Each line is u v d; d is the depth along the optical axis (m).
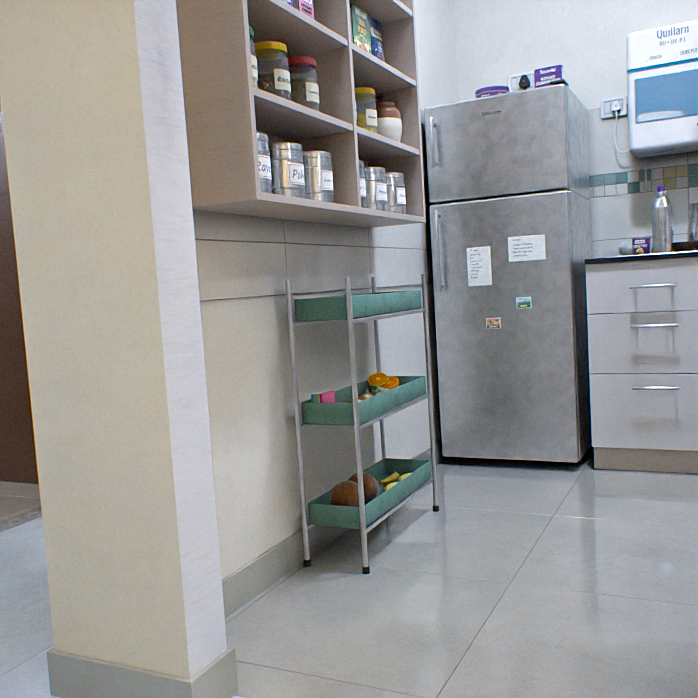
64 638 1.571
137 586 1.467
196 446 1.464
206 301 1.878
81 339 1.465
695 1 3.264
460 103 3.123
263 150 1.780
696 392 2.879
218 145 1.720
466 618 1.822
